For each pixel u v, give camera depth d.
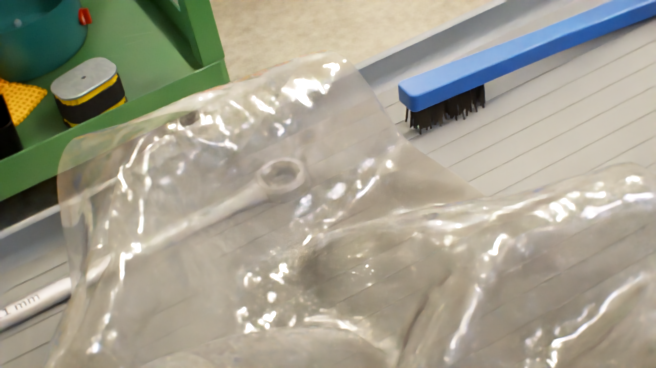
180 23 1.905
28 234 0.491
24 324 0.466
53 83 1.773
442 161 0.494
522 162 0.485
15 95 1.861
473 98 0.509
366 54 2.067
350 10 2.173
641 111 0.495
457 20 0.540
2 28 2.028
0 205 1.939
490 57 0.508
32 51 1.867
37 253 0.494
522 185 0.475
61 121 1.805
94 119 1.706
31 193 1.948
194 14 1.697
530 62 0.515
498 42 0.546
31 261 0.492
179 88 1.746
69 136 1.700
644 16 0.534
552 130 0.496
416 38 0.535
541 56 0.516
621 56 0.524
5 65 1.873
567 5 0.558
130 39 1.936
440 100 0.499
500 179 0.480
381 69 0.533
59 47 1.891
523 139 0.495
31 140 1.784
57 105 1.775
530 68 0.529
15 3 2.027
